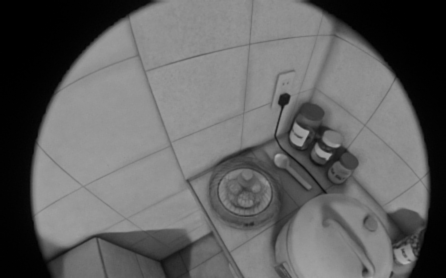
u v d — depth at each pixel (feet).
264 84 1.647
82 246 1.919
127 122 1.251
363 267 1.030
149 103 1.237
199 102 1.433
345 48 1.526
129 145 1.411
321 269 1.056
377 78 1.413
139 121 1.301
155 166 1.759
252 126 2.061
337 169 1.986
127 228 2.327
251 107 1.806
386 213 1.960
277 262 1.575
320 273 1.055
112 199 1.762
